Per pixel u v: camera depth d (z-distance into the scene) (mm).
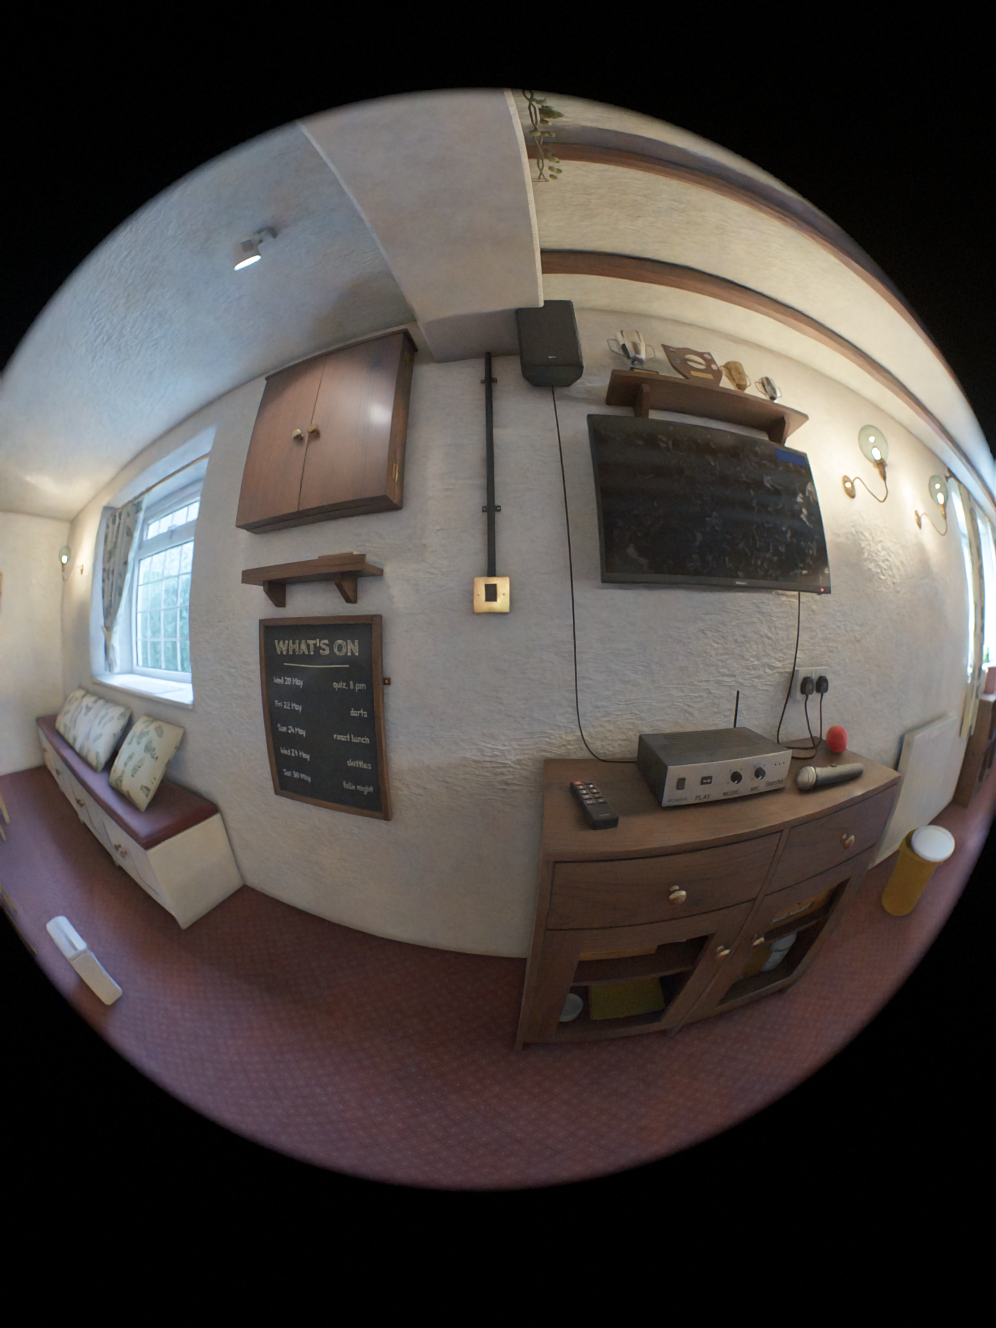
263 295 603
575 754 875
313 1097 211
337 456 842
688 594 816
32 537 1057
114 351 435
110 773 978
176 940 608
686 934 425
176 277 320
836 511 695
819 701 736
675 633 824
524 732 898
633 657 845
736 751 563
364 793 963
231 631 1058
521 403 873
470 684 920
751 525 692
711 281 485
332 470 845
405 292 585
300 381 868
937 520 490
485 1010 668
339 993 672
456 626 920
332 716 972
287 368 874
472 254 464
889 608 648
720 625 801
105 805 749
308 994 630
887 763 641
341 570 849
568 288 731
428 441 922
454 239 413
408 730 952
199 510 1093
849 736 702
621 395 767
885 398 462
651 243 444
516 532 888
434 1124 200
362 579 962
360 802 967
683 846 432
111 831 764
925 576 564
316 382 856
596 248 527
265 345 863
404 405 885
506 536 893
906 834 433
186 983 436
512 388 875
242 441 1049
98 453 983
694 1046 335
